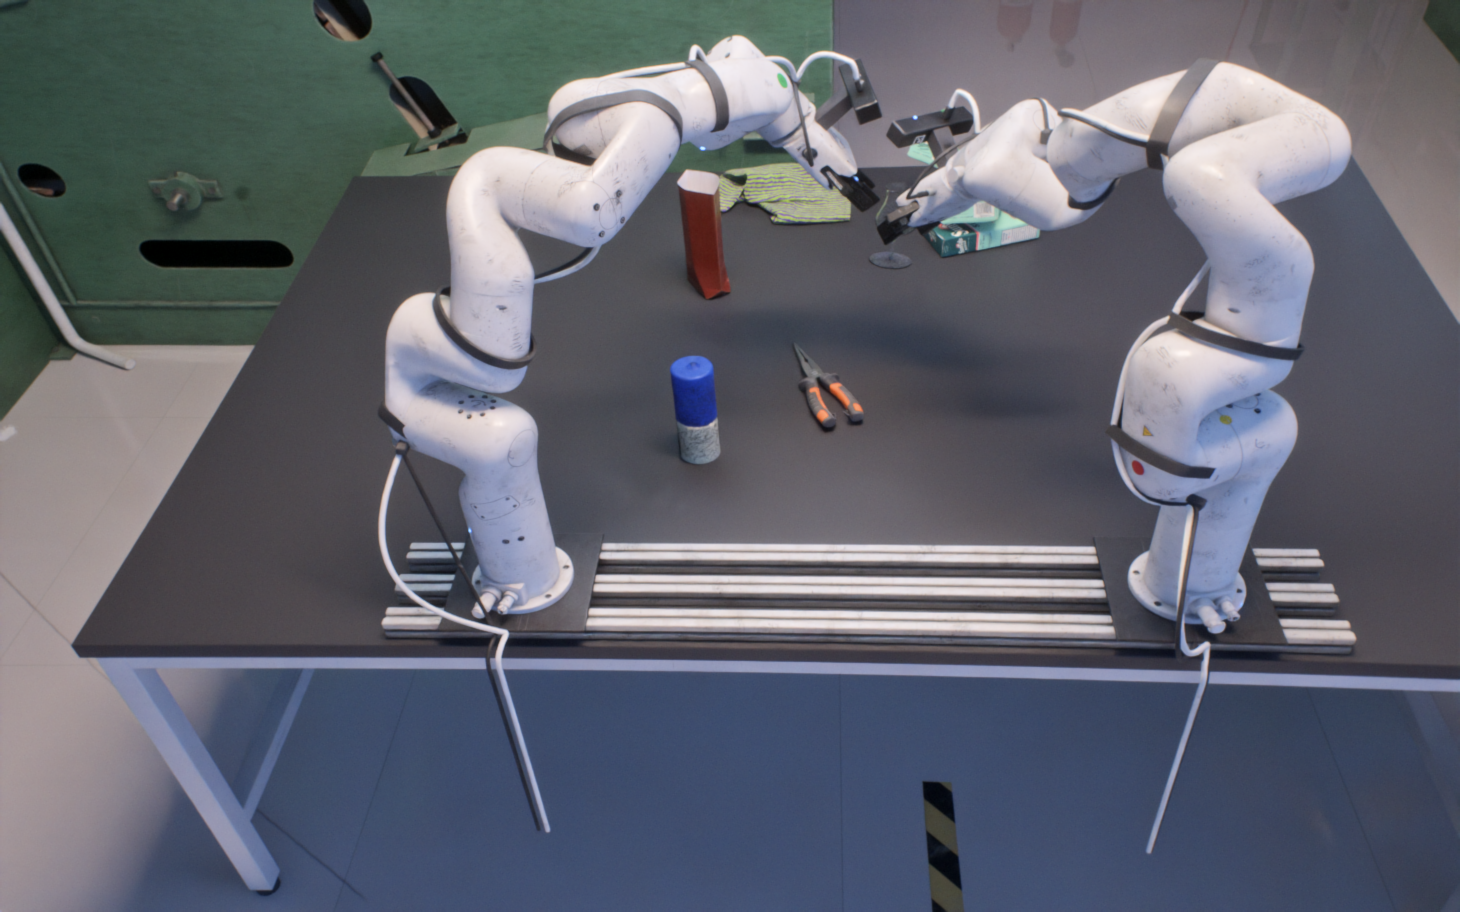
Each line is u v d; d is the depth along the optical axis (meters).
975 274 2.164
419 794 2.250
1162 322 1.275
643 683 2.405
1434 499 1.691
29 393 3.237
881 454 1.823
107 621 1.664
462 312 1.339
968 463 1.797
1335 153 1.219
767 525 1.724
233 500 1.831
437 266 2.288
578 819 2.189
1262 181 1.198
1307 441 1.790
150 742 2.379
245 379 2.055
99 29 2.754
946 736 2.274
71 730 2.414
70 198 3.061
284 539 1.762
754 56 1.598
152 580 1.716
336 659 1.645
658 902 2.065
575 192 1.278
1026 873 2.068
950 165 1.668
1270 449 1.331
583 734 2.324
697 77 1.462
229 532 1.779
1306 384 1.884
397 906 2.091
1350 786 2.164
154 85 2.834
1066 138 1.372
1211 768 2.200
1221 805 2.146
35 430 3.120
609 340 2.082
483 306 1.328
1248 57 4.256
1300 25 4.402
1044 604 1.572
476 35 2.692
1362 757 2.205
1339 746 2.223
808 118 1.664
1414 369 1.895
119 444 3.061
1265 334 1.246
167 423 3.113
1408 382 1.873
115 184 3.024
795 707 2.341
